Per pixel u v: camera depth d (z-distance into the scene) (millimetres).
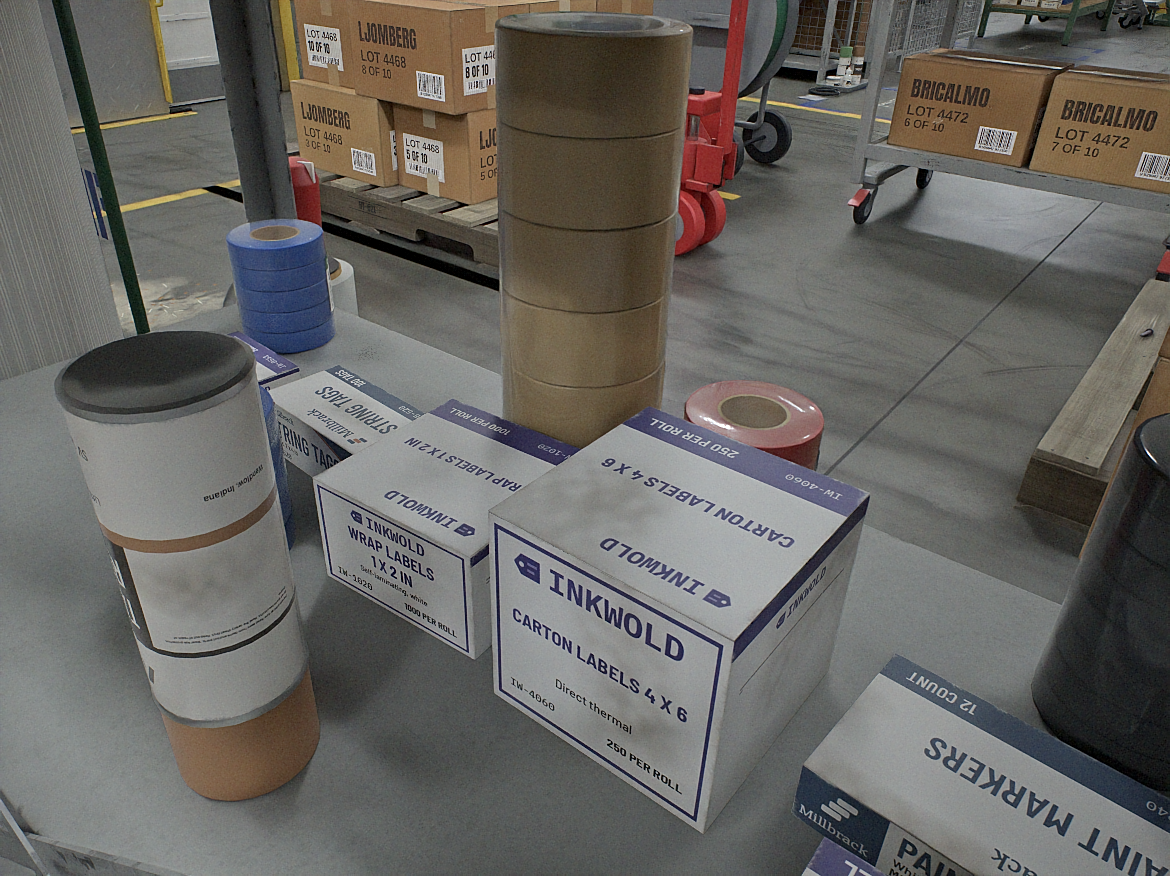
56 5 858
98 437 293
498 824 386
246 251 722
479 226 2383
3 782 397
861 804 361
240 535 328
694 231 2437
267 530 341
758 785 406
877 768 375
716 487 408
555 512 389
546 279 495
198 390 311
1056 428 1496
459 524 454
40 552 534
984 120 2539
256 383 325
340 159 2685
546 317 507
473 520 457
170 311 2109
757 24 2997
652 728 377
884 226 2813
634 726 384
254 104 809
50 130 867
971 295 2328
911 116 2662
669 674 355
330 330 792
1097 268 2530
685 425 456
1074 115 2390
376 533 472
